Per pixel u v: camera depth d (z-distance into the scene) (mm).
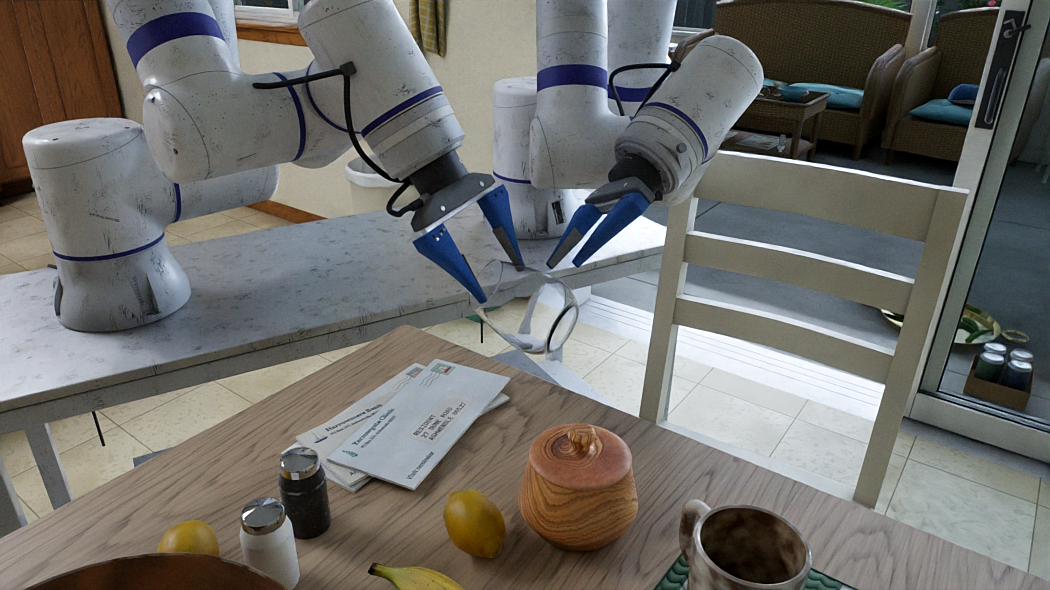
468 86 2590
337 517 674
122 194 1023
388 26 722
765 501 696
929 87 4658
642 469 738
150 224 1078
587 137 955
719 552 564
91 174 988
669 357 1254
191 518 670
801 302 2772
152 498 694
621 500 619
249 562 573
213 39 747
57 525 659
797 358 2394
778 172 1072
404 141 735
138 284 1079
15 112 3710
